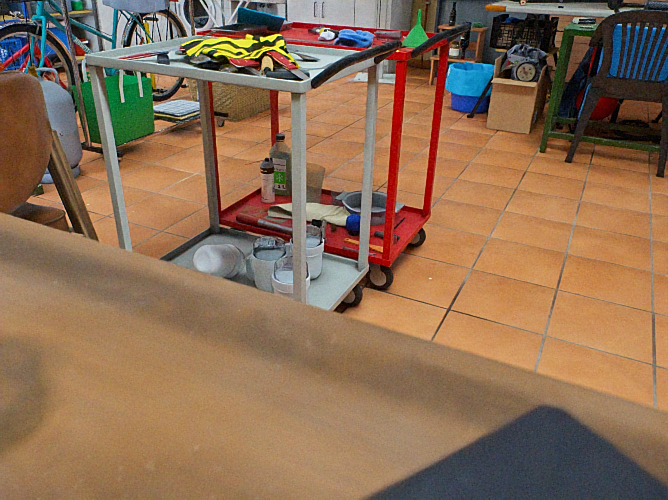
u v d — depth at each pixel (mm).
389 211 1774
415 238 2220
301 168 1255
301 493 164
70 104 2700
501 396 201
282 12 5612
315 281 1761
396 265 2117
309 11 5491
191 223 2401
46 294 254
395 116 1635
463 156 3279
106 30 5452
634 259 2201
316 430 186
